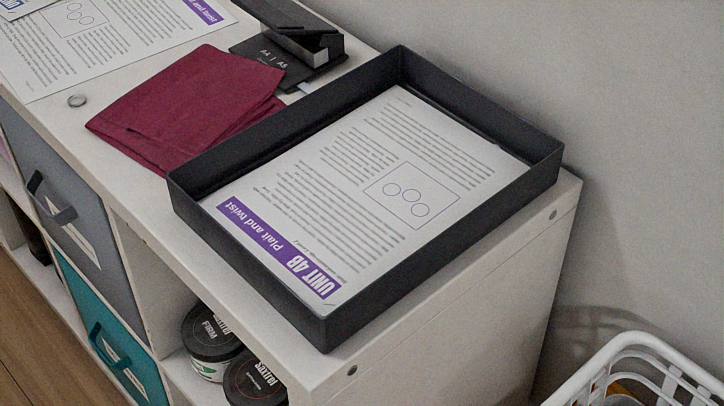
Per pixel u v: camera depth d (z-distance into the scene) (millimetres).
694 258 868
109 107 987
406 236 843
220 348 1116
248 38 1088
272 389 1072
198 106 993
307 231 850
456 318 873
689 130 791
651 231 895
